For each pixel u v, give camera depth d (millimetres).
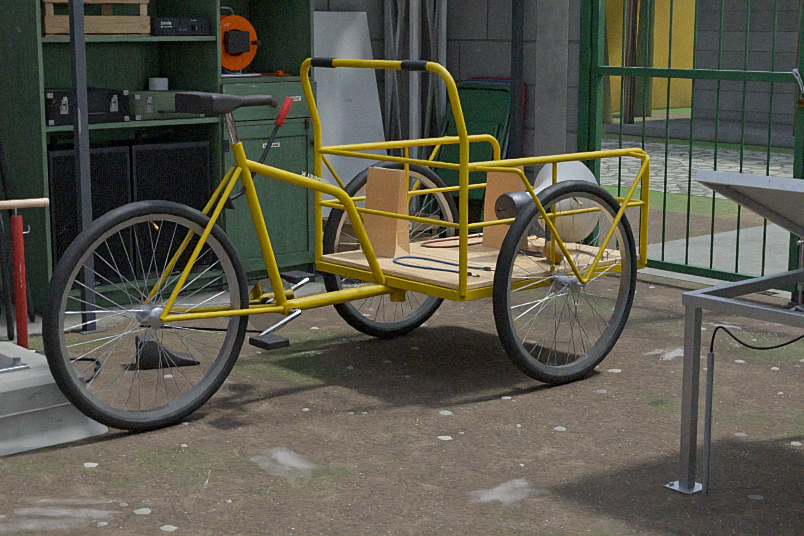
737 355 4757
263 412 4058
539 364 4284
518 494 3357
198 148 5742
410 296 5770
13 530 3117
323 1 6621
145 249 5655
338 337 5021
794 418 4002
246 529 3124
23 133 5350
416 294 5812
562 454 3668
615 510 3248
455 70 6910
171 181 5683
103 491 3376
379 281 4370
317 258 4653
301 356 4736
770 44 14079
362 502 3300
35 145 5283
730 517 3203
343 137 6590
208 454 3665
